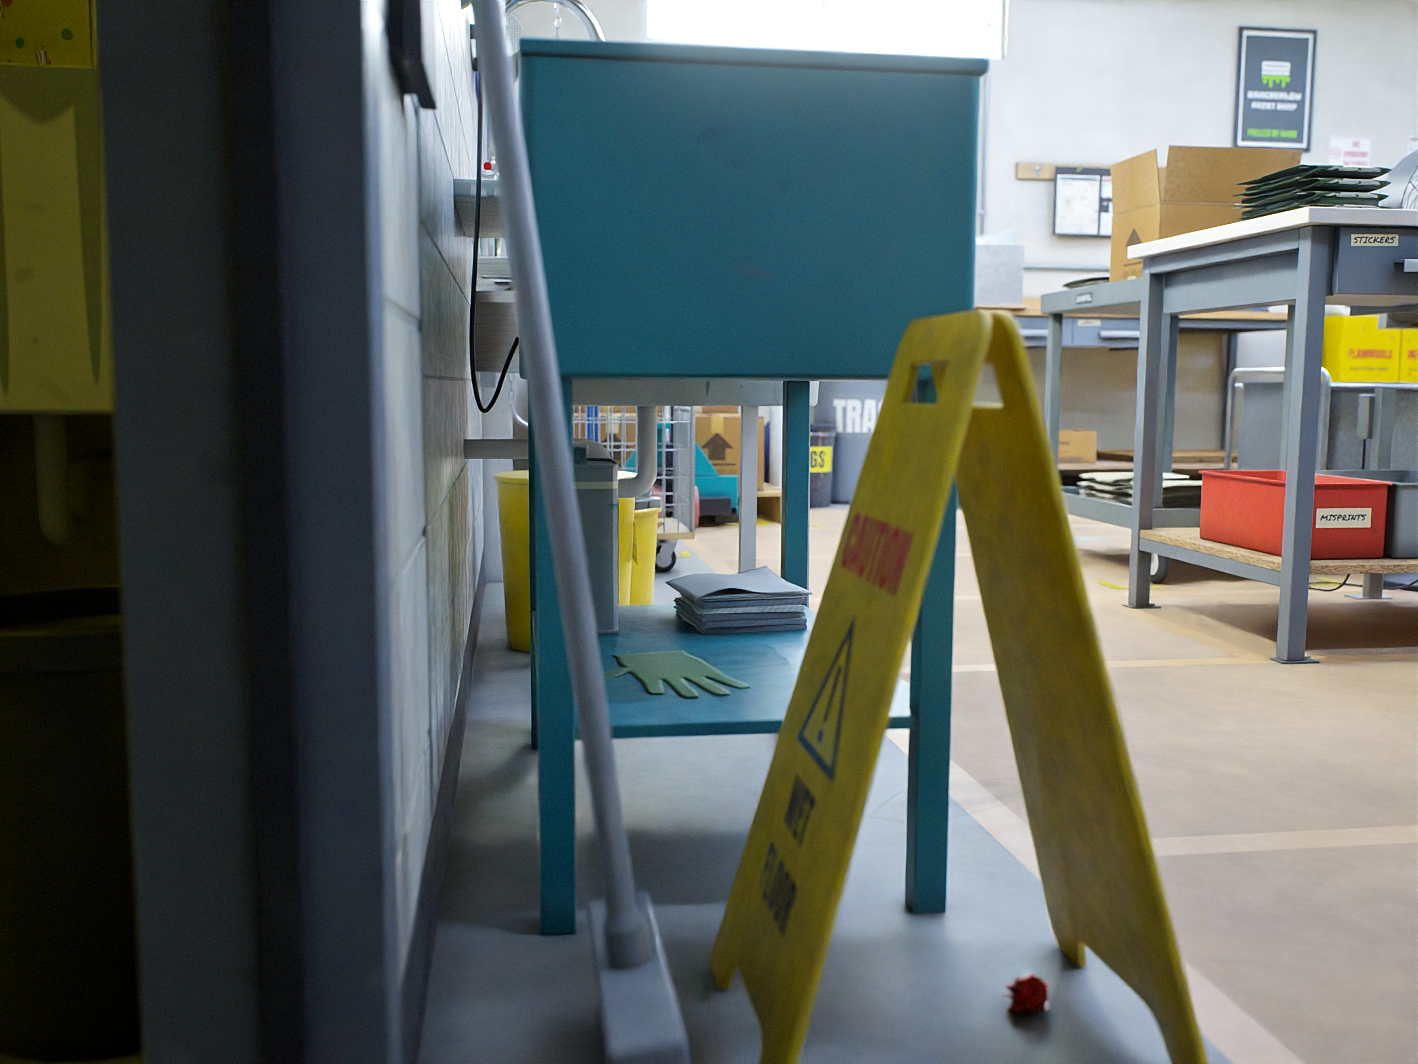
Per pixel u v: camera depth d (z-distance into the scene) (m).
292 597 0.760
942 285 1.304
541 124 1.228
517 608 2.734
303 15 0.735
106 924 1.068
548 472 0.964
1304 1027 1.150
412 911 1.109
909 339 1.150
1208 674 2.564
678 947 1.307
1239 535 2.936
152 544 0.755
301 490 0.764
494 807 1.734
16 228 1.310
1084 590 0.996
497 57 0.923
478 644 2.816
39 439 1.570
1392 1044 1.121
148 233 0.736
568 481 0.968
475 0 0.919
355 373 0.761
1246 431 4.350
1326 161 6.796
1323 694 2.402
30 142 1.299
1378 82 6.789
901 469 1.076
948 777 1.378
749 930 1.159
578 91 1.230
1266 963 1.278
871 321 1.297
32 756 1.038
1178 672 2.580
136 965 1.084
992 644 1.240
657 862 1.539
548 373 0.955
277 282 0.738
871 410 6.081
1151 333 3.243
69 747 1.041
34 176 1.304
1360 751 2.026
